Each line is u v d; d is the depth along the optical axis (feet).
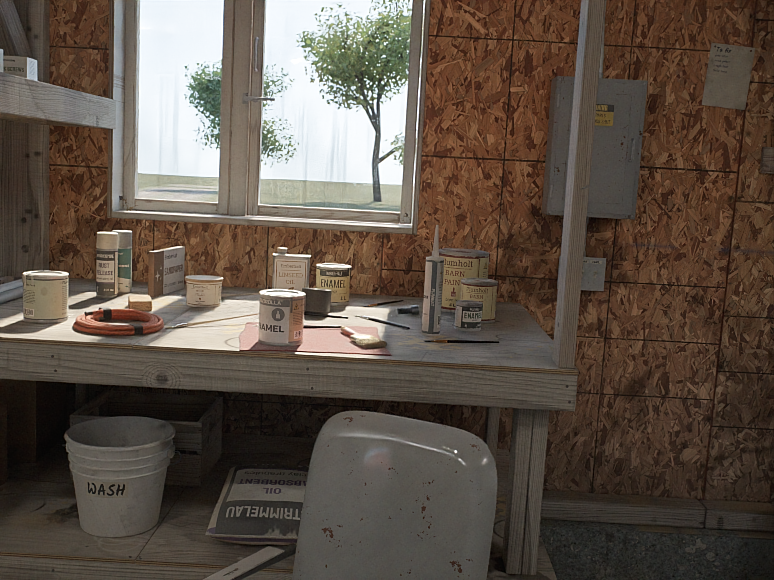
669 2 9.535
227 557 7.033
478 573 5.764
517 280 9.980
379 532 6.058
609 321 10.023
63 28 9.698
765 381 10.081
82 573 6.938
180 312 8.142
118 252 8.987
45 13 9.563
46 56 9.652
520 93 9.697
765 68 9.608
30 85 7.550
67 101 8.387
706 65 9.617
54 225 9.997
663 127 9.717
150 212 10.059
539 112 9.721
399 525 6.000
